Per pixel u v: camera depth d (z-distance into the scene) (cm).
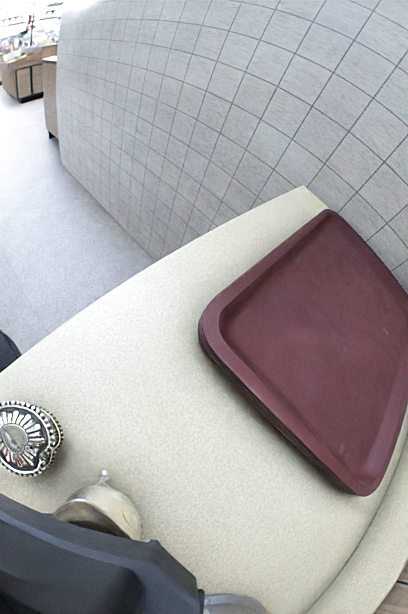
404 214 39.0
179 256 28.7
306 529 17.9
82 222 131.8
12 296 99.3
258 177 61.3
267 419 23.0
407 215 38.5
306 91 35.9
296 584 13.8
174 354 23.3
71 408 18.0
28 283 105.2
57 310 105.2
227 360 20.5
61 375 18.9
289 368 24.1
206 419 21.3
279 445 22.0
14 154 142.1
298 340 26.1
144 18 36.5
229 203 74.8
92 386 19.5
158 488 17.1
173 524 15.8
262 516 18.0
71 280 114.1
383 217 43.5
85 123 97.1
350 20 15.3
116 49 52.0
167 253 121.2
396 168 34.3
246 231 34.7
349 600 9.3
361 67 23.6
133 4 31.6
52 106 123.7
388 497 20.9
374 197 42.3
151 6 31.4
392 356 31.0
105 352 21.2
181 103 58.6
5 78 163.5
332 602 10.5
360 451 22.0
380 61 19.7
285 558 15.7
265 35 29.2
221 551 15.3
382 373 28.6
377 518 19.1
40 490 13.6
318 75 31.1
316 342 26.8
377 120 30.3
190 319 25.5
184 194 86.2
